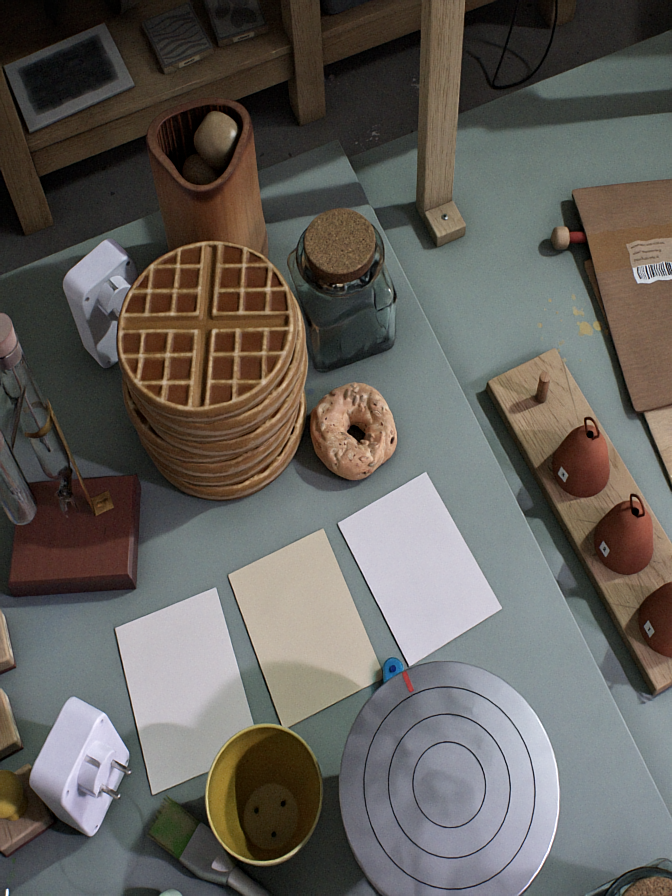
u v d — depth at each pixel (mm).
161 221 1249
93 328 1097
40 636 1018
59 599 1035
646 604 1019
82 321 1094
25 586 1019
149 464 1099
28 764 940
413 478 1078
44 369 1160
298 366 994
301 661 994
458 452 1090
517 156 1331
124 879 912
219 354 976
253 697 982
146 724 972
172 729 969
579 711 962
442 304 1232
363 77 2583
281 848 911
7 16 2431
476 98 2535
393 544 1044
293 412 1030
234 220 1083
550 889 894
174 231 1121
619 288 1216
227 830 895
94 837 930
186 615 1019
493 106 1373
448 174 1244
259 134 2511
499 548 1039
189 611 1021
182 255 1033
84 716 860
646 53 1406
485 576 1026
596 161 1322
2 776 891
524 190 1305
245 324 996
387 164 1335
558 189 1304
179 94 2312
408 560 1036
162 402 954
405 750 848
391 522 1055
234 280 1017
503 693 865
